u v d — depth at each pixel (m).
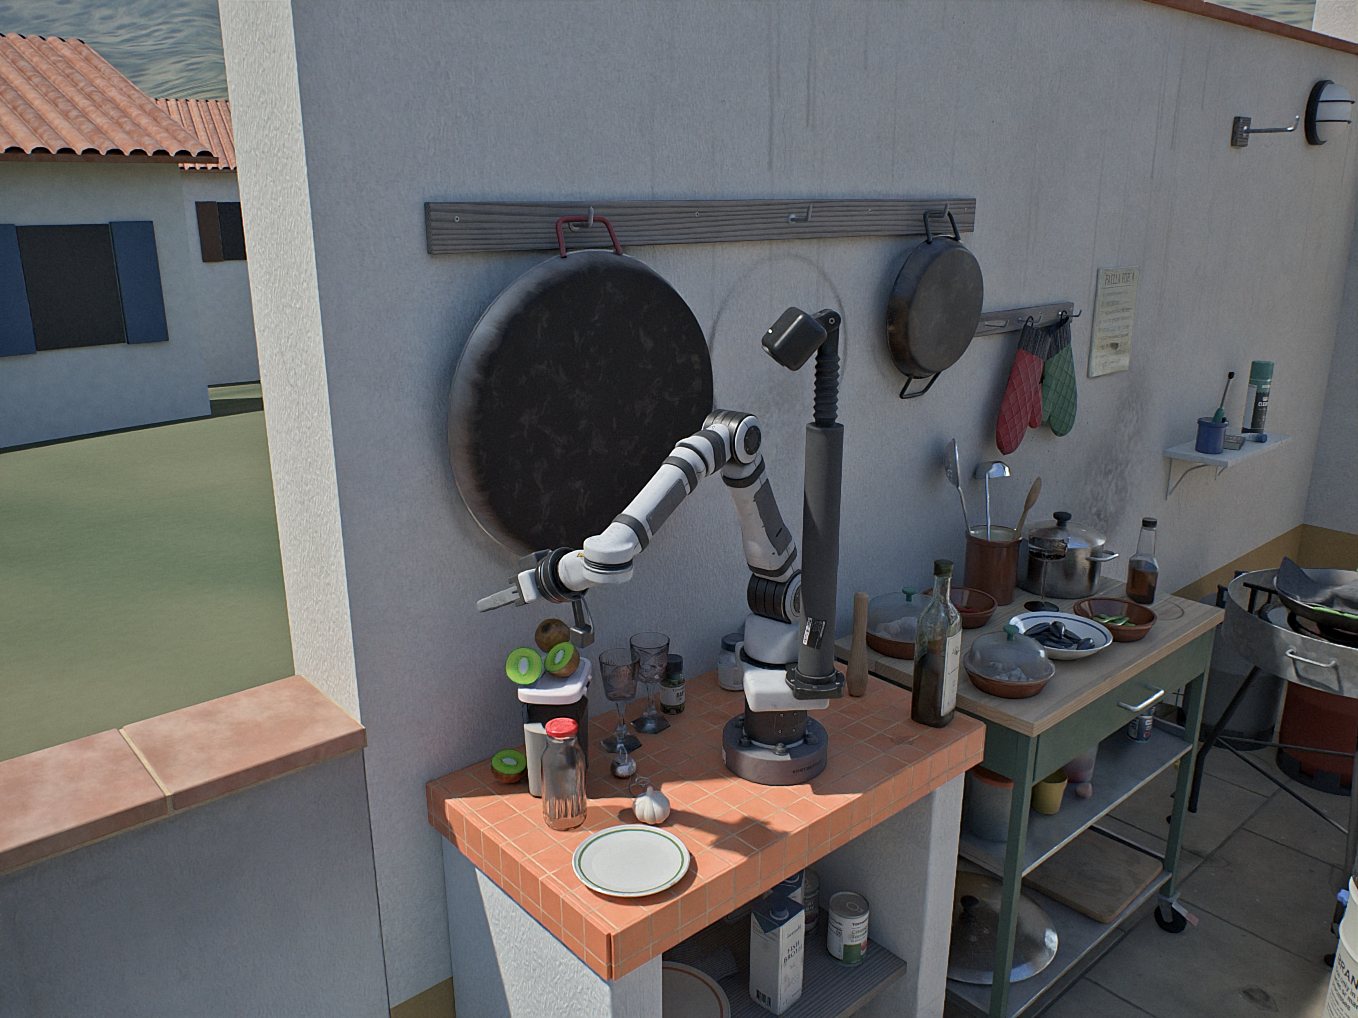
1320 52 3.304
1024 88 2.291
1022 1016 2.301
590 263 1.528
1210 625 2.293
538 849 1.469
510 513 1.539
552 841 1.487
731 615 2.027
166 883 1.396
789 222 1.873
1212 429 3.079
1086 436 2.817
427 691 1.605
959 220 2.208
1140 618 2.231
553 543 1.608
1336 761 3.115
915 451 2.312
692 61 1.680
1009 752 1.900
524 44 1.479
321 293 1.365
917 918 1.884
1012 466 2.597
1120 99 2.565
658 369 1.652
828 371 1.412
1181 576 3.457
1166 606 2.352
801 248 1.937
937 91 2.098
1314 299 3.725
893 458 2.264
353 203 1.367
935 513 2.416
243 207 1.507
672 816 1.546
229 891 1.459
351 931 1.607
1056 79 2.365
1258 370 3.279
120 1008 1.391
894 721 1.823
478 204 1.466
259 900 1.493
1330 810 3.063
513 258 1.542
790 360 1.369
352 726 1.525
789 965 1.784
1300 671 2.401
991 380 2.452
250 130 1.433
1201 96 2.839
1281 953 2.485
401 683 1.571
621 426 1.634
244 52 1.399
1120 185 2.653
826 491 1.449
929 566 2.447
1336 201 3.666
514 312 1.462
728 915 2.017
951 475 2.372
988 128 2.236
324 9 1.290
